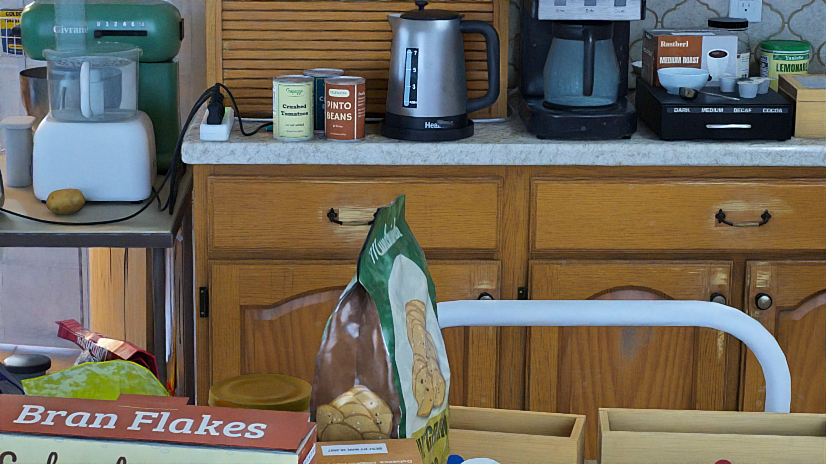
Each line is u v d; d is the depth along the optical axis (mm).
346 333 1618
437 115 3593
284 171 3611
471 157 3582
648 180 3628
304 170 3612
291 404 1727
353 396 1619
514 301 1902
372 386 1613
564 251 3654
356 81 3589
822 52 4206
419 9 3621
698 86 3696
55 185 3826
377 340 1608
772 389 1936
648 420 1893
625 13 3566
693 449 1826
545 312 1896
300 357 3677
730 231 3648
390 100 3630
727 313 1906
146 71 4128
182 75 5162
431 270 3644
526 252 3664
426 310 1694
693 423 1891
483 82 3806
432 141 3590
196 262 3645
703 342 3696
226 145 3564
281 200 3603
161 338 3697
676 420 1891
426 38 3570
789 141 3642
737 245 3654
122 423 1163
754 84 3670
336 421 1624
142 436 1150
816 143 3625
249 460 1141
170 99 4145
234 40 3771
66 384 1514
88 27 4085
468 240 3633
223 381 1783
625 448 1829
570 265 3652
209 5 3744
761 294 3655
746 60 4075
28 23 4087
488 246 3637
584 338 3689
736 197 3633
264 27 3766
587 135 3616
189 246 4367
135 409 1177
